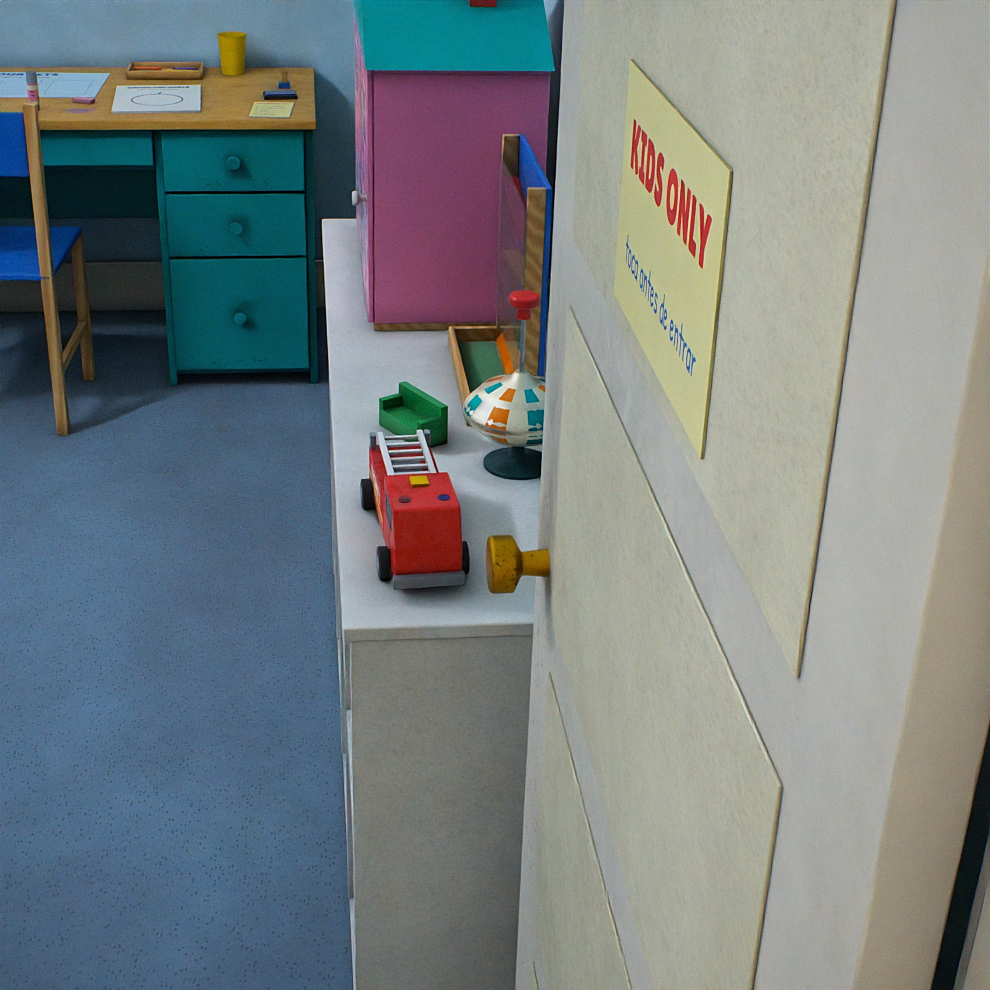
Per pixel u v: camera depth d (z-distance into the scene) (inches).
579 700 49.93
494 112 90.33
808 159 25.77
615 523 43.20
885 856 23.63
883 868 23.74
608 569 44.41
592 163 45.28
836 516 25.14
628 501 41.33
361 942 73.85
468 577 69.57
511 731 69.11
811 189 25.66
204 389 161.81
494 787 70.45
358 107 103.45
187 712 111.10
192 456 147.77
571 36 48.83
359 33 95.61
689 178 33.52
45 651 117.47
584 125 46.42
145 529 134.82
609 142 42.66
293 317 159.58
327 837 99.51
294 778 104.78
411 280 94.51
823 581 25.87
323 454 149.00
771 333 28.11
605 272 43.73
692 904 35.23
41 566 128.67
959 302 20.14
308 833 99.80
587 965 49.63
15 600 123.81
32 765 105.11
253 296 158.06
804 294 26.17
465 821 71.17
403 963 74.77
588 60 45.48
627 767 42.36
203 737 108.53
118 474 143.97
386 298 94.86
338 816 101.40
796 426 26.79
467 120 90.37
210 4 167.01
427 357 92.25
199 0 166.68
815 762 26.51
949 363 20.51
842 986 25.37
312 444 150.89
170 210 153.00
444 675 67.32
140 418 155.01
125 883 95.08
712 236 31.74
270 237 155.41
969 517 20.97
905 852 23.64
